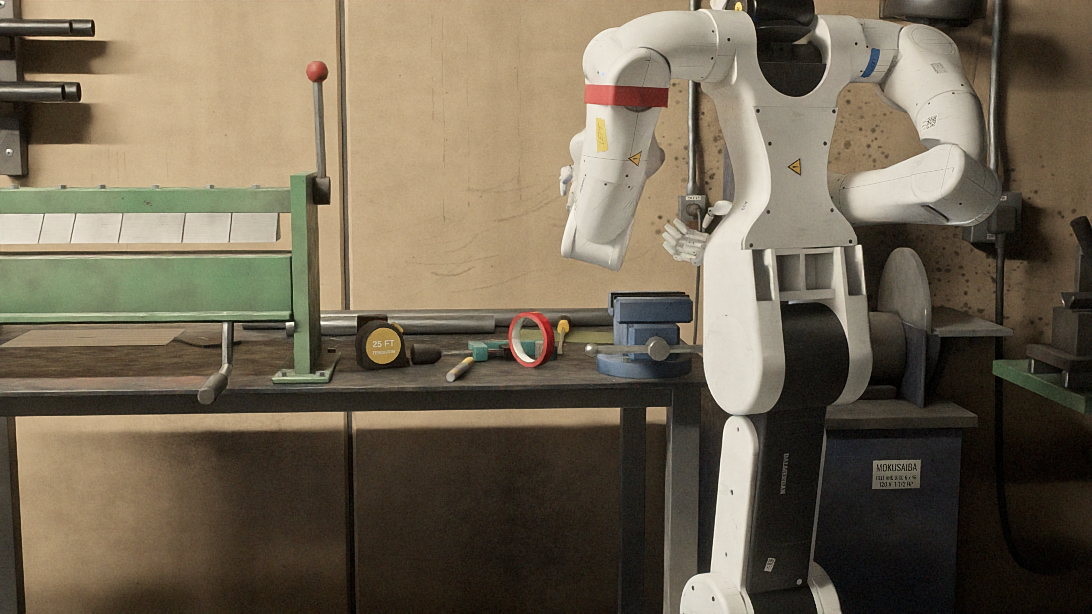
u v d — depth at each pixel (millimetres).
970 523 3211
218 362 2259
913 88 1859
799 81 1856
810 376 1828
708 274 1899
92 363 2247
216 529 3067
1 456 2627
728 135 1890
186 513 3057
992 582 3237
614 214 1859
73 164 2930
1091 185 3120
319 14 2928
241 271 2084
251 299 2091
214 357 2308
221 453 3044
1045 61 3071
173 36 2910
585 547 3143
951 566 2710
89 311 2074
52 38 2891
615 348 2036
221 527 3067
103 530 3047
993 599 3243
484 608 3144
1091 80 3086
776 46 1868
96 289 2070
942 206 1756
